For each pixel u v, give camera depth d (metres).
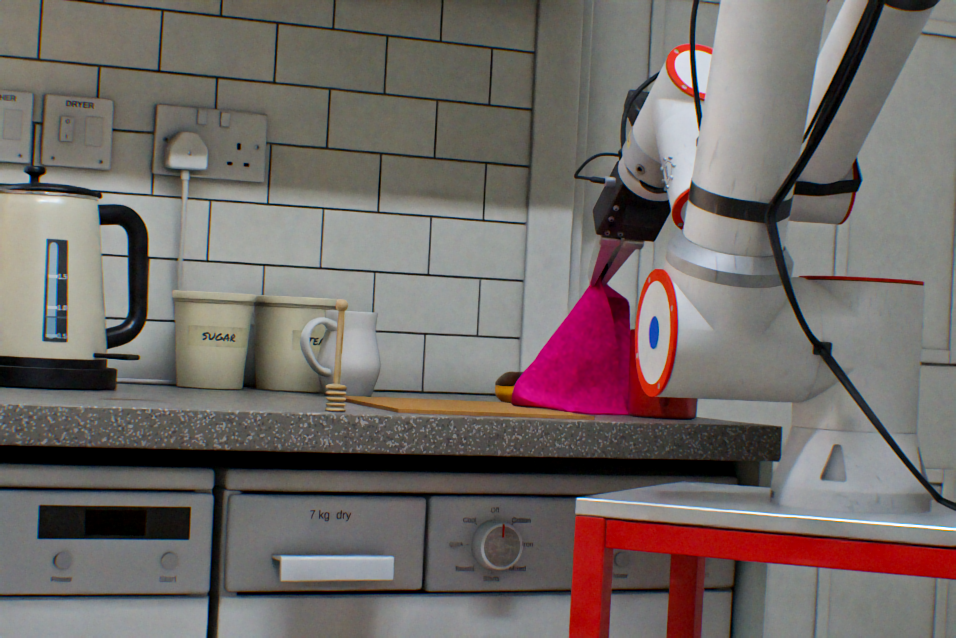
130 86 2.547
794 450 1.919
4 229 2.246
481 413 2.124
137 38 2.550
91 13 2.523
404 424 2.044
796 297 1.884
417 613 2.128
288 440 1.990
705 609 2.284
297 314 2.516
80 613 1.970
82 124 2.511
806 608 3.059
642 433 2.165
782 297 1.866
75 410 1.896
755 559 1.819
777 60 1.781
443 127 2.738
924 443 3.151
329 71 2.665
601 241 2.287
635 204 2.241
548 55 2.798
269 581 2.051
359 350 2.435
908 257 3.131
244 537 2.039
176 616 2.013
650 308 1.914
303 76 2.649
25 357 2.224
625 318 2.380
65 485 1.960
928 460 3.156
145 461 2.067
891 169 3.114
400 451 2.043
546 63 2.797
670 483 2.126
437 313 2.739
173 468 2.010
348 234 2.680
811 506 1.884
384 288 2.704
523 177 2.792
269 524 2.050
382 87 2.698
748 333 1.855
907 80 3.126
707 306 1.847
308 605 2.074
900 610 3.137
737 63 1.792
